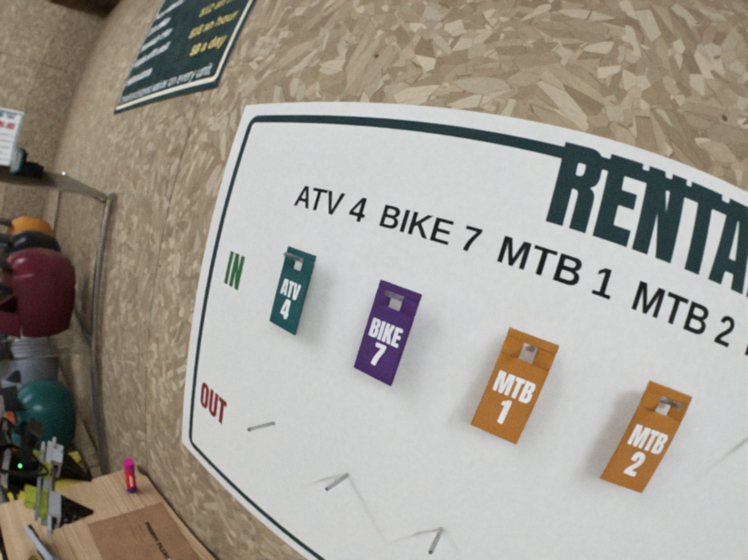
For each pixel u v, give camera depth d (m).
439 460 0.295
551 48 0.255
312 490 0.369
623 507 0.212
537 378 0.235
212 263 0.453
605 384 0.229
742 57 0.150
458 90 0.302
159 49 0.675
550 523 0.243
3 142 1.259
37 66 1.245
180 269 0.531
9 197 1.473
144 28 0.812
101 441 0.833
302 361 0.371
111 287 0.728
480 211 0.279
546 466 0.249
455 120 0.287
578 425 0.238
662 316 0.208
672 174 0.200
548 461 0.248
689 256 0.196
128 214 0.672
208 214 0.490
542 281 0.255
